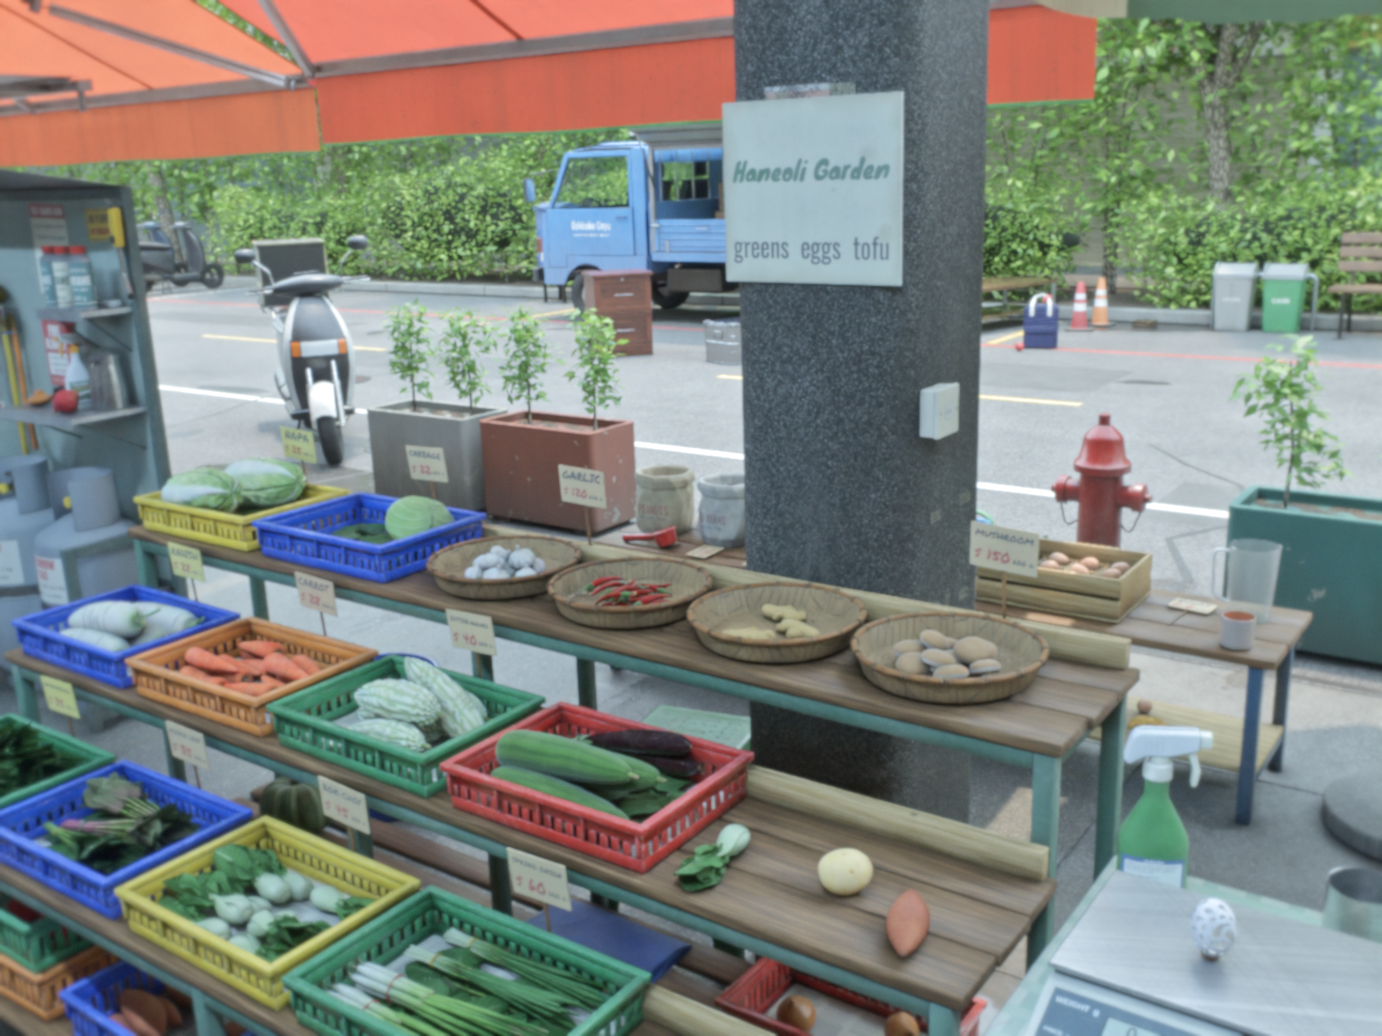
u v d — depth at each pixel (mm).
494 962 1981
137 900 2048
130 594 2977
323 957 1882
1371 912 1422
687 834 1922
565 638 2252
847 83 2083
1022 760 1792
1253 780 3268
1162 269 13412
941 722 1849
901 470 2217
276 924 1993
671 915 1807
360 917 1983
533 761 1980
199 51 5728
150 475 4208
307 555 2654
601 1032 1812
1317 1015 1222
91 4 5688
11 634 4368
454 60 5245
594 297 11597
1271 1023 1213
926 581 2313
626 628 2226
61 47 6287
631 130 13186
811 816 1990
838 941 1669
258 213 21074
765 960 2394
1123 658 1984
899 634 2107
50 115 7205
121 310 4018
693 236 13376
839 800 1955
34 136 7355
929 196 2130
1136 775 3586
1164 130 13712
